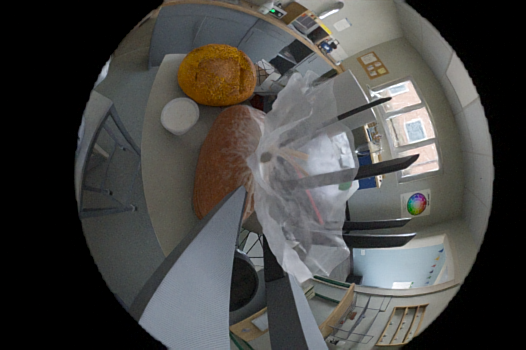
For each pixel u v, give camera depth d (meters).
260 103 0.289
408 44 0.636
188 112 0.173
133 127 0.511
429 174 1.220
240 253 0.115
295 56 1.392
